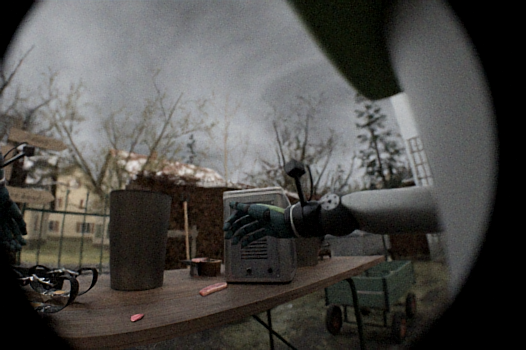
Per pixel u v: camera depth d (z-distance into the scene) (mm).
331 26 132
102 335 302
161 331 361
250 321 2269
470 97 68
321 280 694
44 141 1957
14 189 1647
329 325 1745
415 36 94
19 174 1883
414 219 265
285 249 703
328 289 1826
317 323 2072
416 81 101
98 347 290
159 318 401
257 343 1743
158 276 679
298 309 2544
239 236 488
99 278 793
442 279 2797
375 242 3747
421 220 259
